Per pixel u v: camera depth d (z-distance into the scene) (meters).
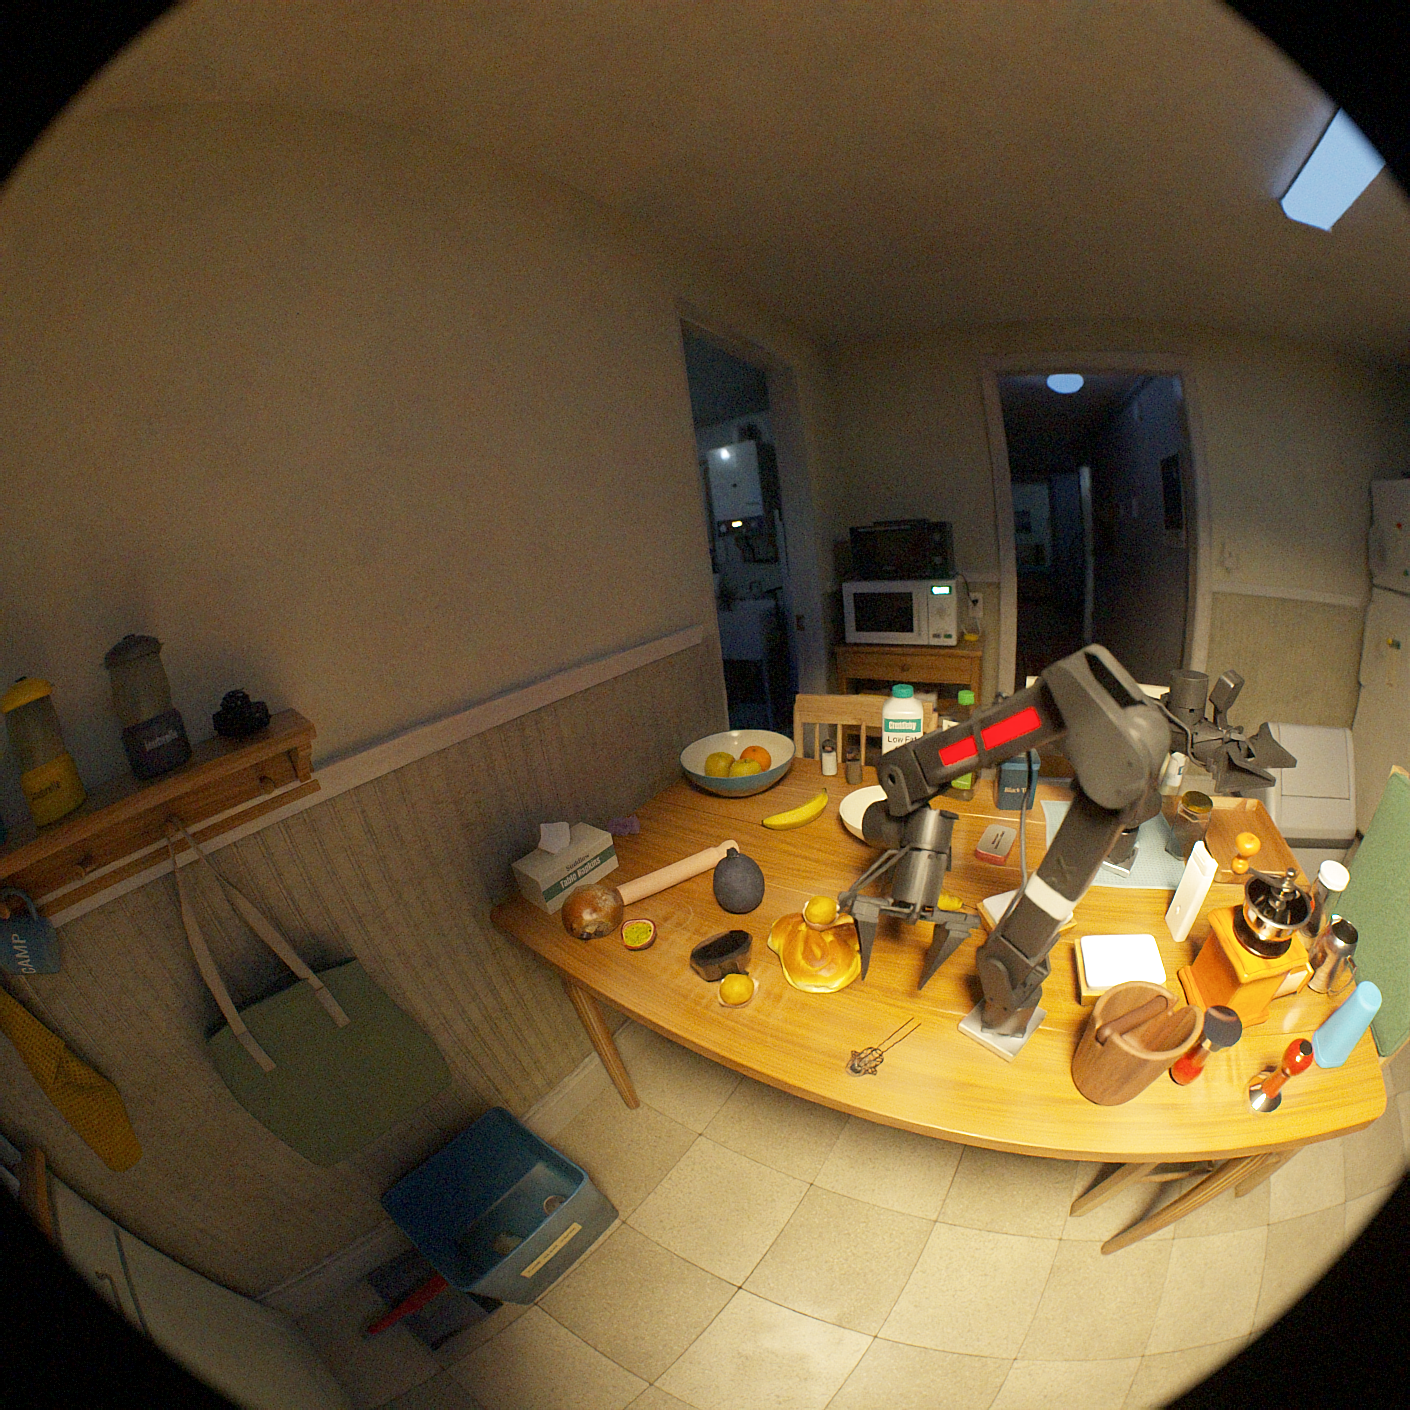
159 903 0.322
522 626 0.843
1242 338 0.840
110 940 0.242
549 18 0.234
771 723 3.334
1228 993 0.248
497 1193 0.655
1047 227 0.791
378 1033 0.518
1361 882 0.254
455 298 0.622
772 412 1.864
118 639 0.298
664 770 1.206
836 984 0.521
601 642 1.009
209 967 0.334
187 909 0.329
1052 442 4.081
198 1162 0.208
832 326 1.783
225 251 0.272
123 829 0.287
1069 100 0.281
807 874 0.782
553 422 0.850
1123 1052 0.240
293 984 0.426
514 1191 0.680
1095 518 3.769
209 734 0.413
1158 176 0.363
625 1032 1.089
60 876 0.191
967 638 1.911
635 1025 1.119
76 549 0.229
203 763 0.316
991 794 0.906
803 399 1.832
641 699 1.123
